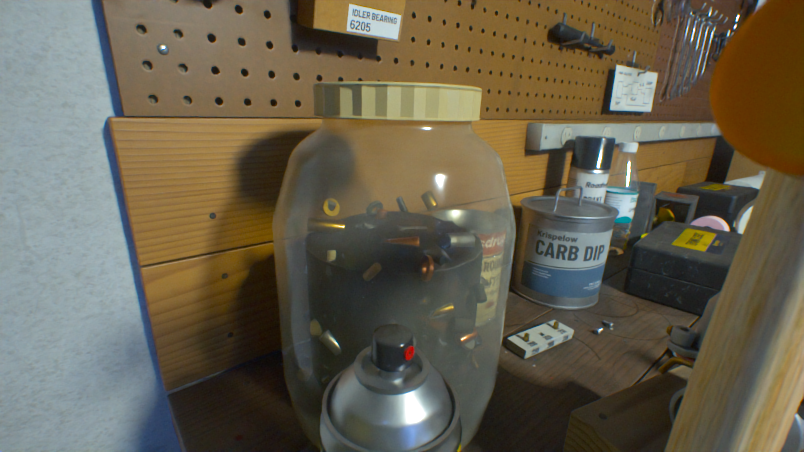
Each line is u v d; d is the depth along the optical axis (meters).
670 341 0.233
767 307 0.097
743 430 0.105
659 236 0.641
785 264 0.093
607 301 0.597
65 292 0.330
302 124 0.399
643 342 0.492
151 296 0.352
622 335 0.506
